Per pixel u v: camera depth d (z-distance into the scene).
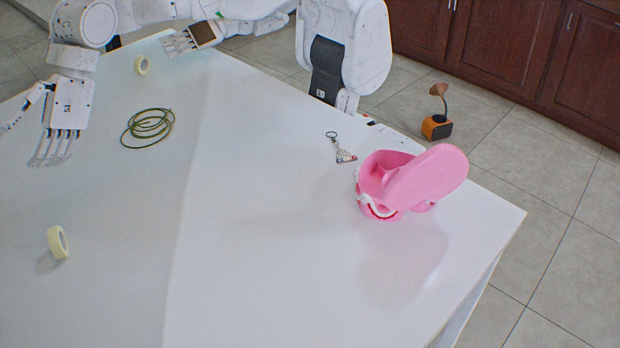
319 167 0.836
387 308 0.602
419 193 0.661
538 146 2.186
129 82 1.096
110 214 0.727
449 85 2.649
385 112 2.382
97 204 0.745
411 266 0.660
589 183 1.964
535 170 2.031
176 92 1.050
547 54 2.167
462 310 0.940
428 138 2.176
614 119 2.046
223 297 0.610
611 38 1.853
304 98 1.028
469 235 0.708
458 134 2.242
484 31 2.367
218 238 0.695
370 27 0.977
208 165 0.835
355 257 0.672
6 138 0.906
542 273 1.553
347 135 0.917
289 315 0.591
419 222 0.730
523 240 1.684
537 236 1.699
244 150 0.872
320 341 0.561
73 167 0.824
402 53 2.940
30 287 0.594
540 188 1.929
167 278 0.630
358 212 0.747
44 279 0.609
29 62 2.999
